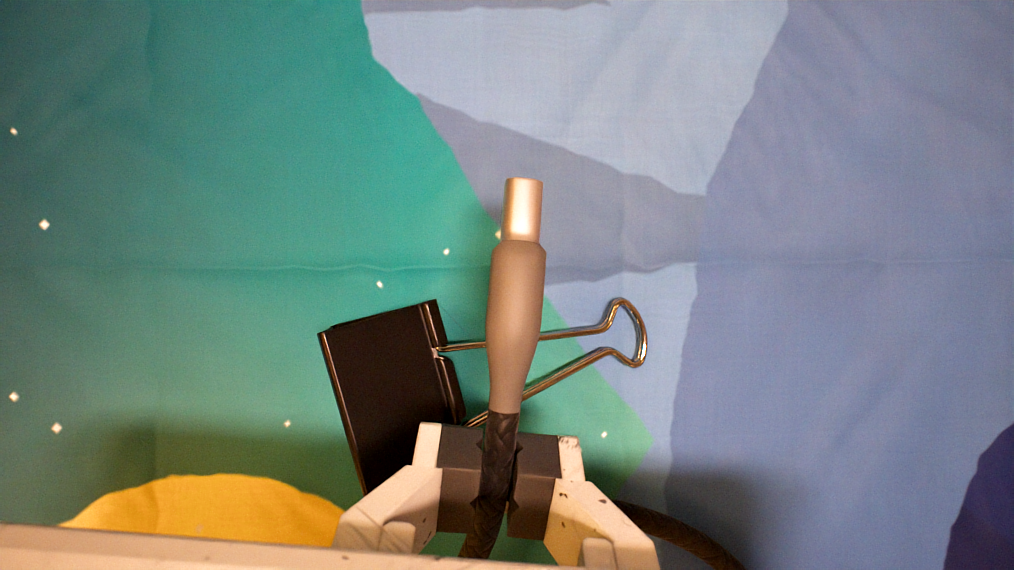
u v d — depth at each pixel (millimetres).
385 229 198
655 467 210
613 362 207
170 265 191
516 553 205
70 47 186
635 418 208
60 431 189
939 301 220
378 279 198
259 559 104
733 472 213
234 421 194
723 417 212
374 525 123
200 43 190
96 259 188
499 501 154
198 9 190
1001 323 223
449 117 199
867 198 216
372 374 179
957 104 219
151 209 190
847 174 215
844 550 218
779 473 215
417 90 198
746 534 214
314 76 194
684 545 203
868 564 220
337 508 199
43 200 186
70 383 189
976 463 223
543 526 149
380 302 198
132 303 190
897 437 220
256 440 195
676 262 209
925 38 217
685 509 212
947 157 219
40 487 189
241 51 192
